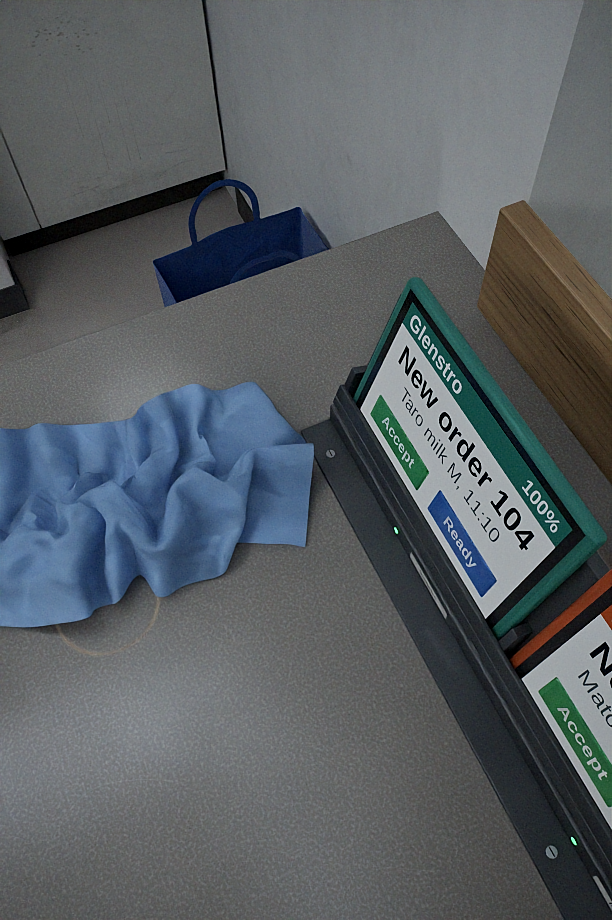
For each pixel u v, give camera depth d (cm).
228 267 155.6
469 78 60.9
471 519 48.6
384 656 52.3
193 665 52.3
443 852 46.3
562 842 46.0
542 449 43.1
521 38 53.3
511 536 45.7
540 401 62.5
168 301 147.0
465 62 60.5
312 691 51.2
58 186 181.5
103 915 45.0
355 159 121.1
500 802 47.6
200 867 46.1
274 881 45.7
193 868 46.1
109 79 166.5
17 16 149.0
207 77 175.8
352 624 53.5
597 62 51.2
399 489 54.0
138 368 65.1
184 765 49.1
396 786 48.2
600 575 42.0
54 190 181.9
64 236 199.9
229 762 49.1
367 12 99.7
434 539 51.8
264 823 47.3
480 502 47.6
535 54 52.6
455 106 64.3
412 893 45.2
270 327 67.0
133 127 177.7
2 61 154.3
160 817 47.6
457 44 83.8
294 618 53.8
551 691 45.0
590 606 41.3
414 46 92.2
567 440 60.6
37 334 185.0
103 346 66.4
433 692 51.0
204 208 205.6
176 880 45.8
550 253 55.7
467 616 49.9
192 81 175.0
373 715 50.4
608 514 57.3
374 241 72.0
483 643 49.0
